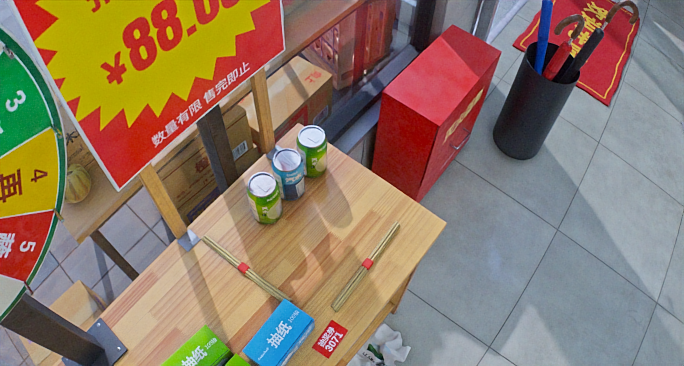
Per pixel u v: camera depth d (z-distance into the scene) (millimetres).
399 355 1522
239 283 941
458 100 1417
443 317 1621
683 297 1614
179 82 711
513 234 1798
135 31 576
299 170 958
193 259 966
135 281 934
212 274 950
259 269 959
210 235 997
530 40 2428
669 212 1848
